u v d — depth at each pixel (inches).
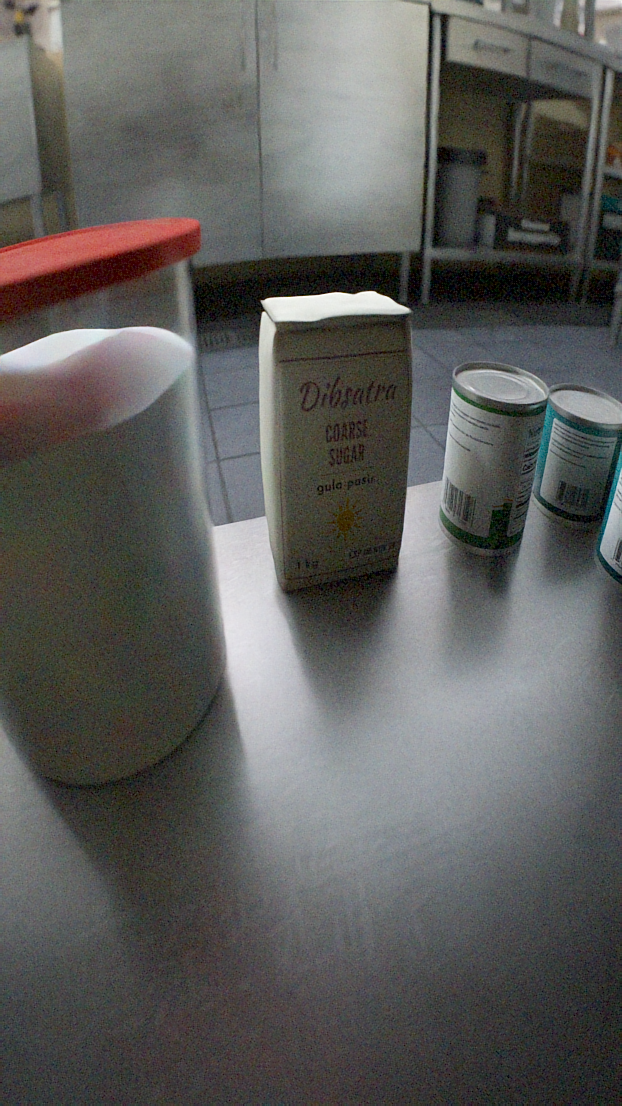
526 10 53.58
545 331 58.80
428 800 8.81
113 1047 5.59
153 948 6.76
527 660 11.27
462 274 86.58
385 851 8.11
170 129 47.05
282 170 52.95
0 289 4.52
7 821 8.06
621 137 84.73
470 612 12.52
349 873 7.83
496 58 52.60
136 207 49.75
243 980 6.52
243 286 75.68
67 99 41.84
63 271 4.90
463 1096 5.22
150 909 7.23
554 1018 5.84
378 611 12.60
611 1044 5.39
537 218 66.52
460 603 12.77
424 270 64.67
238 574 13.67
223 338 53.69
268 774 9.26
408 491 16.82
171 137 47.49
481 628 12.09
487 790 8.89
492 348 51.66
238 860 7.98
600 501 14.80
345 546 12.77
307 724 10.13
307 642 11.84
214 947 6.86
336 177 55.13
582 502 14.78
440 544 14.64
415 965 6.67
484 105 75.58
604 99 59.35
